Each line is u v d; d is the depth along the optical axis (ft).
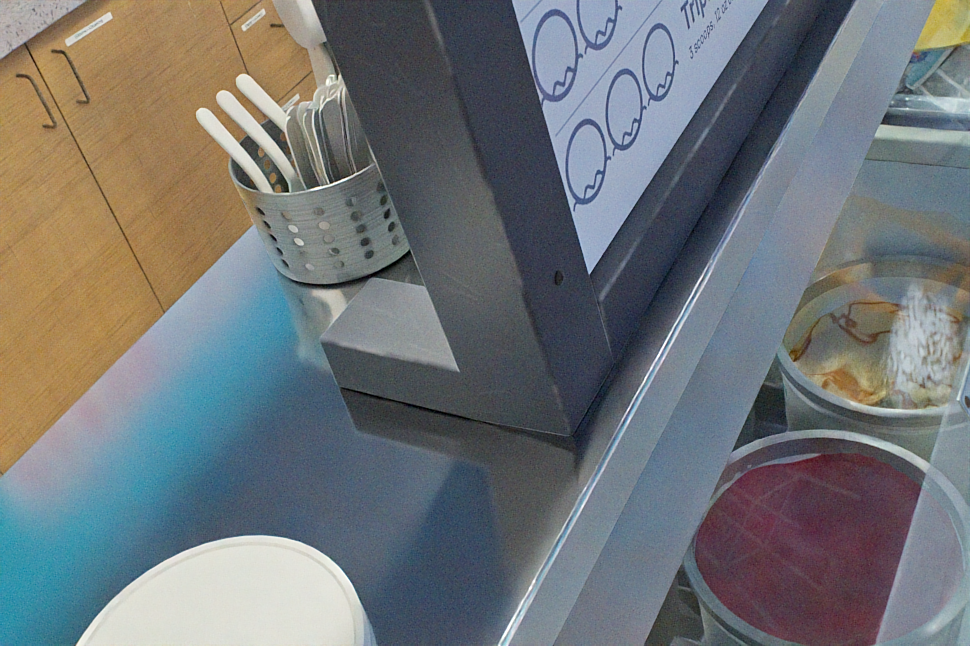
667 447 1.521
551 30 1.254
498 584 1.202
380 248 1.661
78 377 7.005
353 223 1.613
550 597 1.225
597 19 1.343
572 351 1.301
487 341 1.276
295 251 1.650
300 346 1.590
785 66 1.875
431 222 1.183
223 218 7.905
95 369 7.115
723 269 1.580
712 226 1.602
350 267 1.661
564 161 1.305
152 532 1.371
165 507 1.399
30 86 6.330
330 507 1.340
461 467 1.345
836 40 1.934
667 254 1.524
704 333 1.554
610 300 1.371
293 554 1.264
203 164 7.638
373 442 1.410
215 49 7.547
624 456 1.355
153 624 1.229
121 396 1.589
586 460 1.312
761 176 1.677
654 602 1.440
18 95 6.272
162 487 1.428
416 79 1.055
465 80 1.050
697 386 1.596
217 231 7.874
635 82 1.445
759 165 1.693
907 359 2.082
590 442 1.332
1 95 6.177
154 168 7.255
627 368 1.416
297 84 8.363
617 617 1.387
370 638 1.184
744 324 1.710
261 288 1.721
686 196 1.551
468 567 1.228
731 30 1.710
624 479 1.369
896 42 2.302
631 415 1.356
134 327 7.344
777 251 1.818
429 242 1.207
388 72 1.066
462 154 1.093
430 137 1.098
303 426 1.460
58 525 1.415
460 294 1.242
